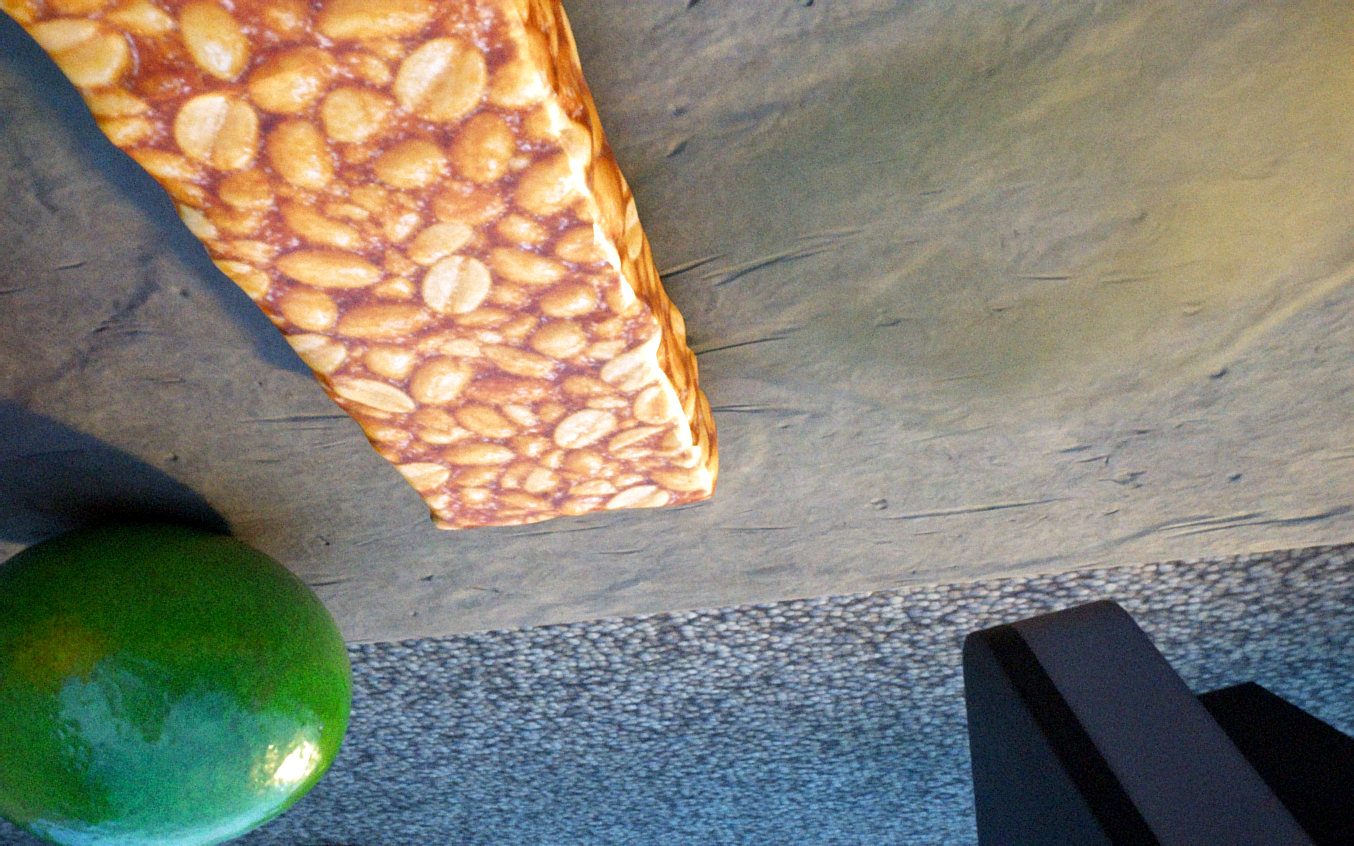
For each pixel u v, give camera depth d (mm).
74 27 113
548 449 179
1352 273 175
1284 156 155
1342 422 210
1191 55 141
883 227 165
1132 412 206
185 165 129
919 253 170
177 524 227
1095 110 145
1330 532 245
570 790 2135
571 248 142
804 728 1871
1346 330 187
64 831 205
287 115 124
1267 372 196
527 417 172
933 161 155
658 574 256
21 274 171
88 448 210
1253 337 188
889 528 240
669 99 145
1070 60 141
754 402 201
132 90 120
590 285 148
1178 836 50
